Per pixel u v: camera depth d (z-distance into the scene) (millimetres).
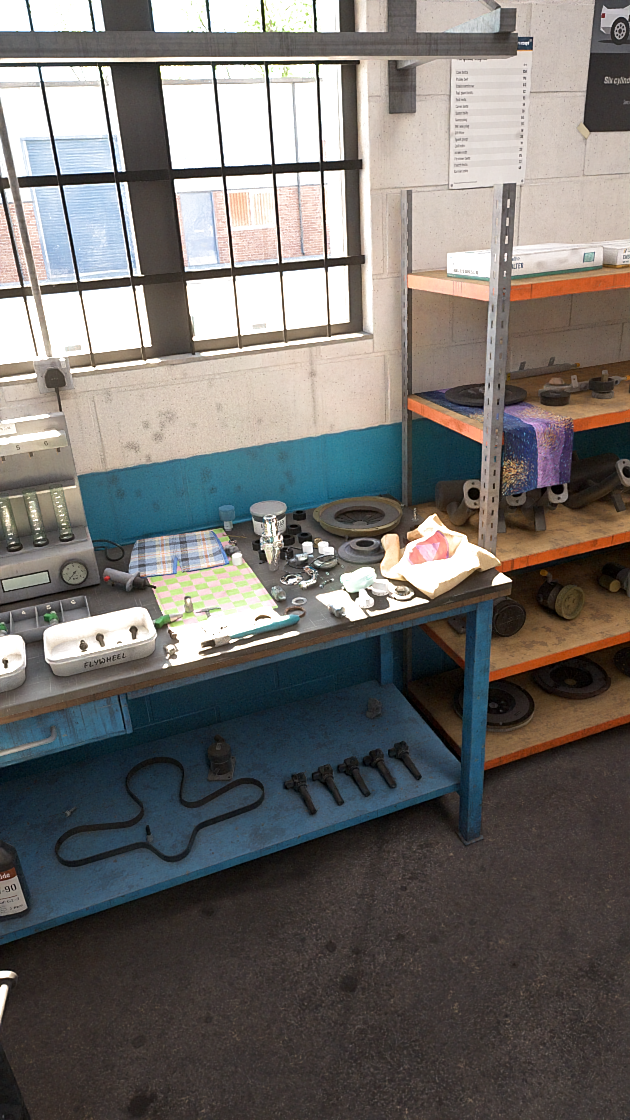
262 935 2027
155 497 2223
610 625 2456
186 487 2248
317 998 1858
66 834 2109
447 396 2226
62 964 1984
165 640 1715
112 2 1781
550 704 2658
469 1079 1669
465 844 2259
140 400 2096
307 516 2331
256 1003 1856
